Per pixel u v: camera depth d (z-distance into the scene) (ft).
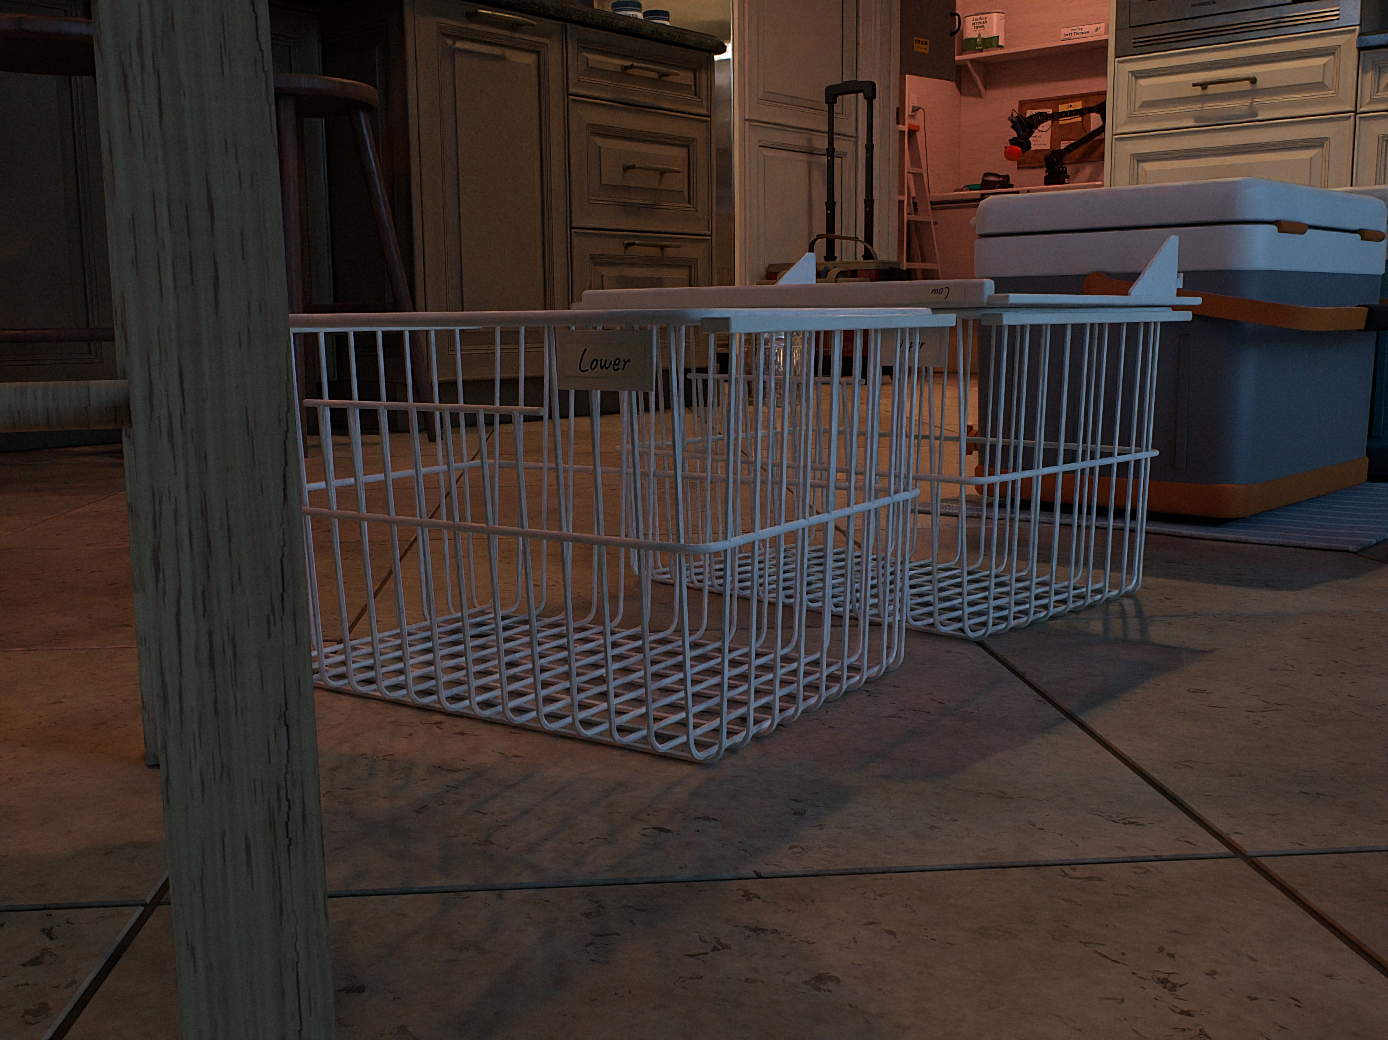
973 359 17.253
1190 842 1.993
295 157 7.750
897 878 1.877
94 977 1.632
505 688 2.526
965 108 25.613
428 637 3.313
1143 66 12.465
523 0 9.412
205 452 0.989
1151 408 3.601
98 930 1.743
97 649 3.243
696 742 2.470
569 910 1.787
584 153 10.121
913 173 23.700
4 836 2.068
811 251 15.626
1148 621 3.411
